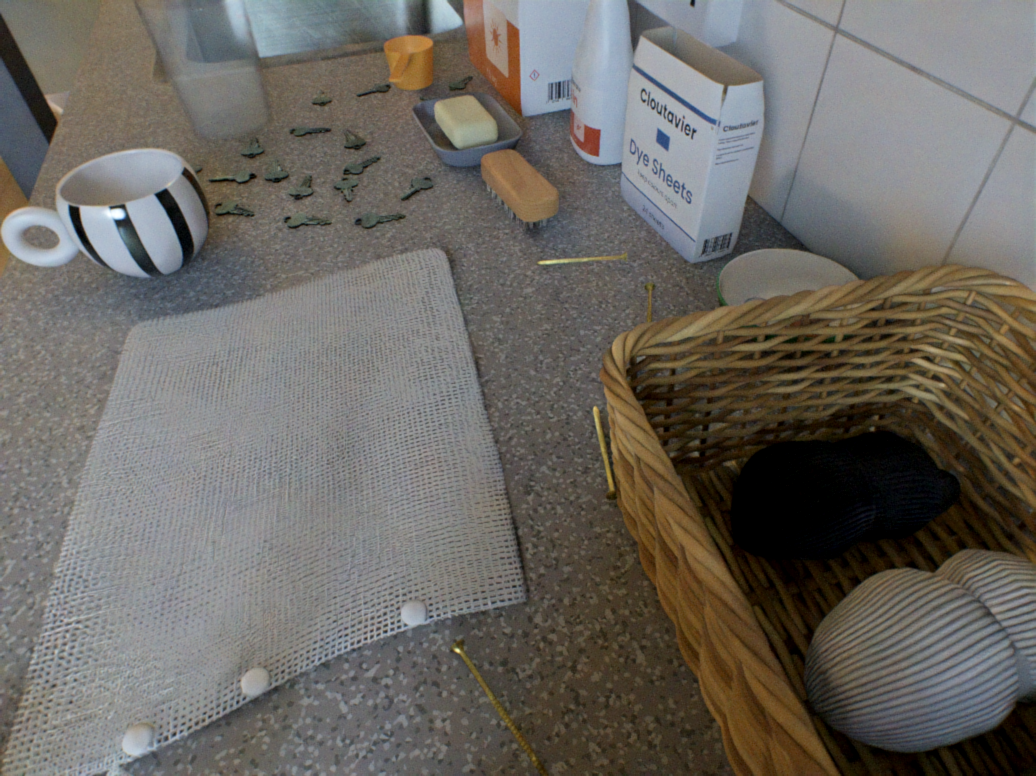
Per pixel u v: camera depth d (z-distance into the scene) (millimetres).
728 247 524
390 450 401
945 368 360
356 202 602
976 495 353
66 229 483
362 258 541
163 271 513
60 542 362
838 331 336
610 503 370
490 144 622
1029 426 385
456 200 600
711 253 521
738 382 342
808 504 301
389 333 475
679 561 263
